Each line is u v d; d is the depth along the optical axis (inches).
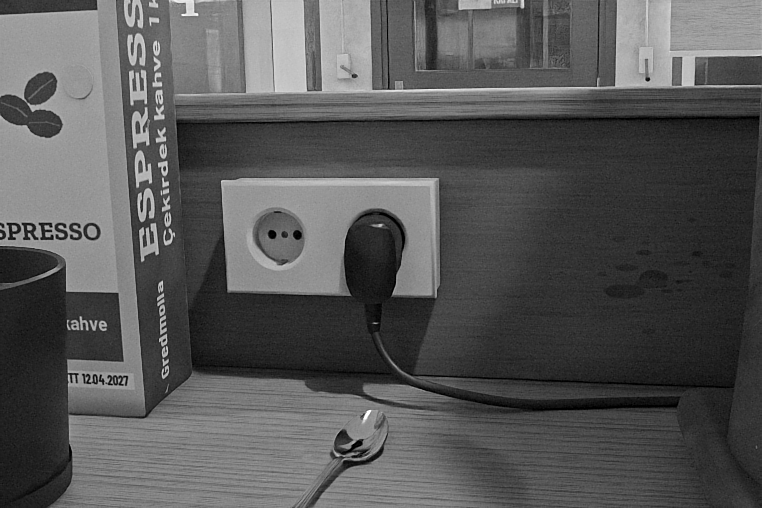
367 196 24.88
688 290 25.24
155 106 24.87
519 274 26.08
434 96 25.07
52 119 23.05
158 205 25.07
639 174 24.91
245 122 26.82
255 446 22.34
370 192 24.84
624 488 19.63
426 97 25.12
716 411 19.59
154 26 24.64
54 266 20.59
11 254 21.67
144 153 24.21
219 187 27.34
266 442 22.57
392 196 24.74
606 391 25.60
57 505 19.36
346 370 27.67
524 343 26.44
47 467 19.18
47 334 18.74
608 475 20.28
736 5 174.20
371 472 20.74
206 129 27.07
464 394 24.06
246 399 25.61
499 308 26.39
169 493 19.87
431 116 25.21
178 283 26.49
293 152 26.69
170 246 25.90
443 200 26.10
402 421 23.75
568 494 19.42
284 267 25.76
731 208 24.60
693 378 25.68
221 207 27.45
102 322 23.95
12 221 23.77
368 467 21.01
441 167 25.93
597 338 26.00
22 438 18.36
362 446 21.96
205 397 25.83
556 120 25.06
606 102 24.22
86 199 23.35
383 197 24.80
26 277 21.56
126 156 22.93
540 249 25.83
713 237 24.84
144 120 24.15
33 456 18.71
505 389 25.97
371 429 22.48
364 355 27.47
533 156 25.37
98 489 20.11
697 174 24.61
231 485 20.21
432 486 19.97
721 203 24.63
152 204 24.74
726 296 25.07
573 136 25.05
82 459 21.73
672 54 177.77
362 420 22.68
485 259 26.19
